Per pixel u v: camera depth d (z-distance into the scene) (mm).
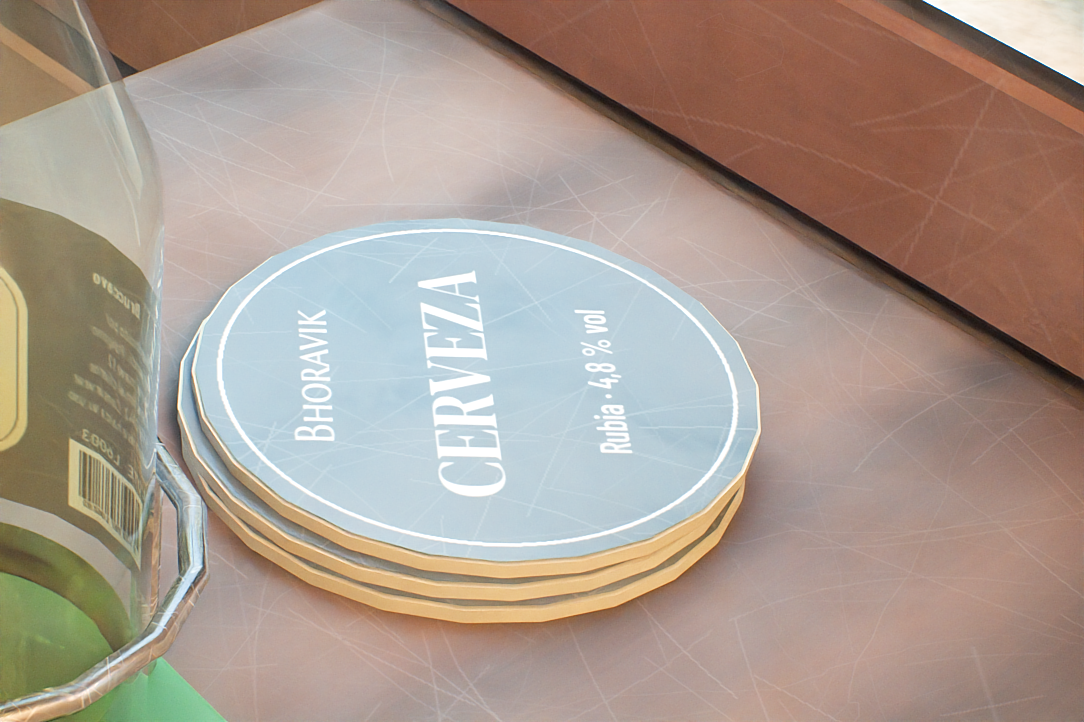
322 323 470
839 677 427
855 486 464
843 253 556
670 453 452
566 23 583
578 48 584
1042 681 431
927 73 521
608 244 513
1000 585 448
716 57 557
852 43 531
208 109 534
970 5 515
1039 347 526
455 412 454
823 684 425
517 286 484
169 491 373
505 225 499
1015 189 516
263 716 407
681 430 457
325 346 465
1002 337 535
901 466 470
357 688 413
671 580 440
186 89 539
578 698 417
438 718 410
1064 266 515
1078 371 522
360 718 408
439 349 467
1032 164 511
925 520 459
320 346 464
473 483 440
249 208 509
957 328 505
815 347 494
